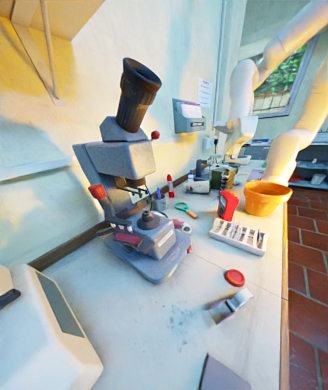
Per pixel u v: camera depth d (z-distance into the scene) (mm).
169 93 572
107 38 344
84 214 433
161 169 684
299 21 302
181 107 599
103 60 352
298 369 596
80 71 322
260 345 214
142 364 207
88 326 255
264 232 394
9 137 266
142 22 401
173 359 209
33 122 286
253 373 191
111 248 379
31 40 251
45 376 147
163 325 246
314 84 362
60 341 167
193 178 876
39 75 271
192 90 694
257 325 235
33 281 237
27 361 148
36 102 281
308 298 824
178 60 558
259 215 495
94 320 262
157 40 456
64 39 286
